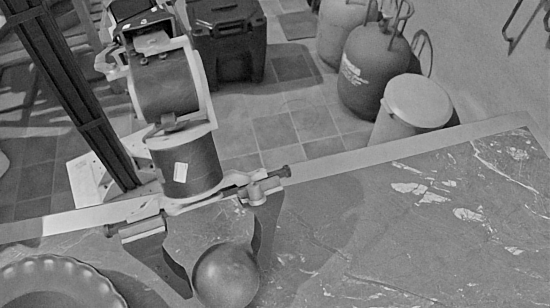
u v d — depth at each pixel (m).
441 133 0.508
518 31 0.973
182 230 0.417
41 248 0.395
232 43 1.591
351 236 0.415
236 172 0.316
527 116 0.531
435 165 0.472
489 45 1.110
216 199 0.293
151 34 0.286
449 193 0.447
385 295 0.374
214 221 0.424
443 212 0.431
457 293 0.372
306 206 0.437
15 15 0.471
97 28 1.564
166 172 0.277
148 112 0.260
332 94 1.829
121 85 1.860
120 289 0.373
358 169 0.468
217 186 0.294
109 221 0.424
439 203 0.439
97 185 0.971
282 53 2.006
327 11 1.634
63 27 1.546
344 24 1.615
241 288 0.318
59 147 1.622
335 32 1.671
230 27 1.567
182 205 0.287
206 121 0.299
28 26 0.497
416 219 0.427
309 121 1.725
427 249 0.404
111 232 0.289
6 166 1.533
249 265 0.334
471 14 1.159
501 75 1.087
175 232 0.415
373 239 0.412
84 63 1.961
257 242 0.339
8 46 1.510
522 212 0.429
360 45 1.428
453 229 0.418
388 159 0.481
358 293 0.376
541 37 0.895
